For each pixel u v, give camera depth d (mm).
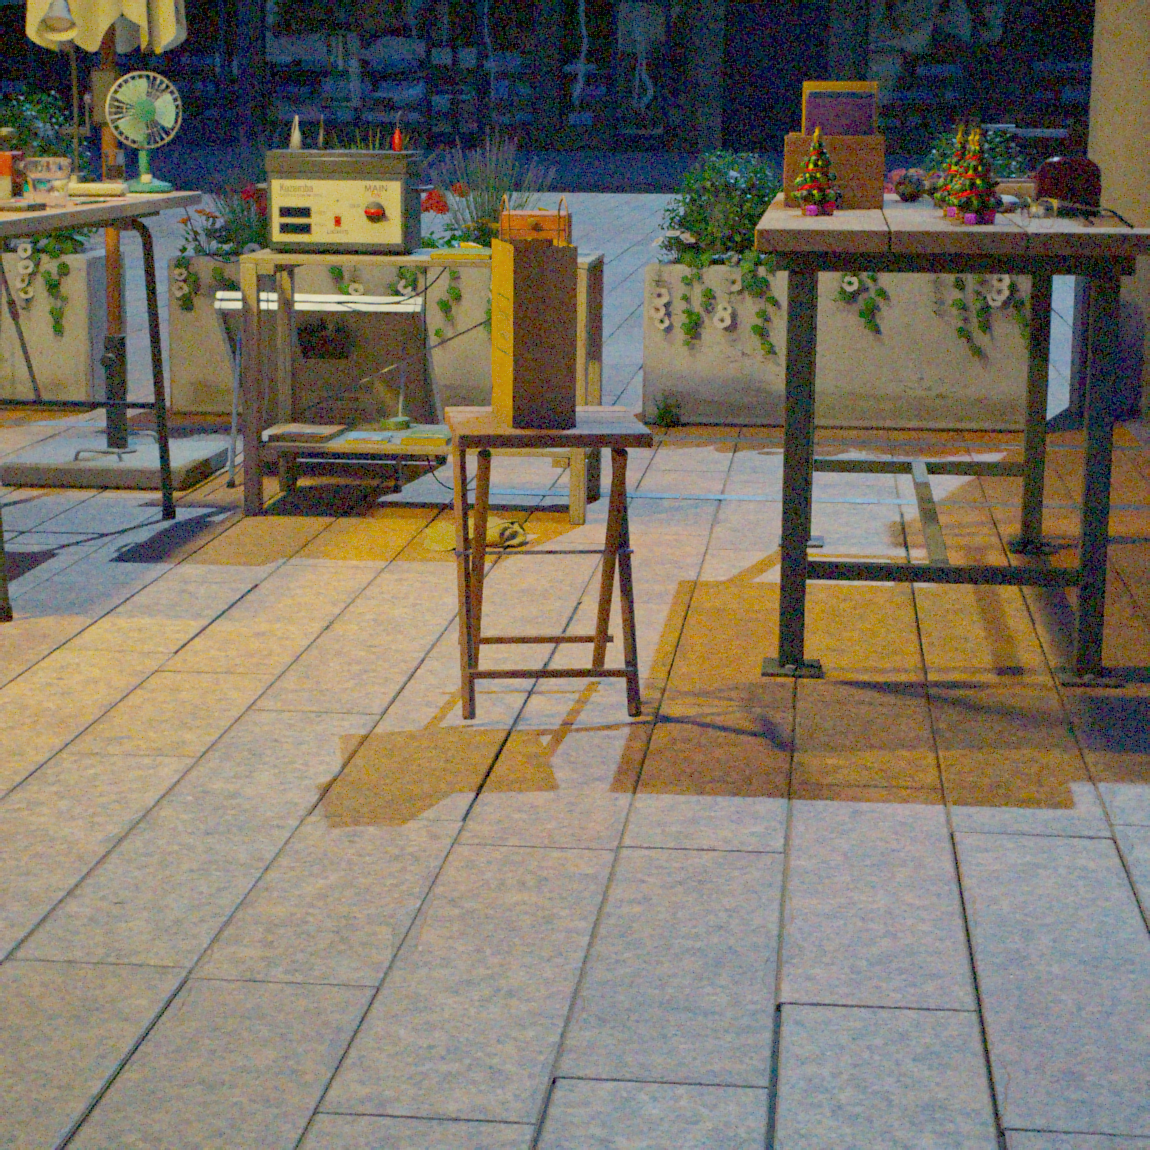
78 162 5856
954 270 4166
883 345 7477
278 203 5843
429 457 6739
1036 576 4253
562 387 3905
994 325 7433
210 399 7719
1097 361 4172
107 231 6353
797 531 4275
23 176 5343
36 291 7714
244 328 5798
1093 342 4167
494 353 4070
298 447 5839
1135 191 7775
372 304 6227
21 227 4563
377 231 5831
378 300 6265
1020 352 7439
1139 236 3994
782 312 7490
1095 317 4159
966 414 7489
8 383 7776
